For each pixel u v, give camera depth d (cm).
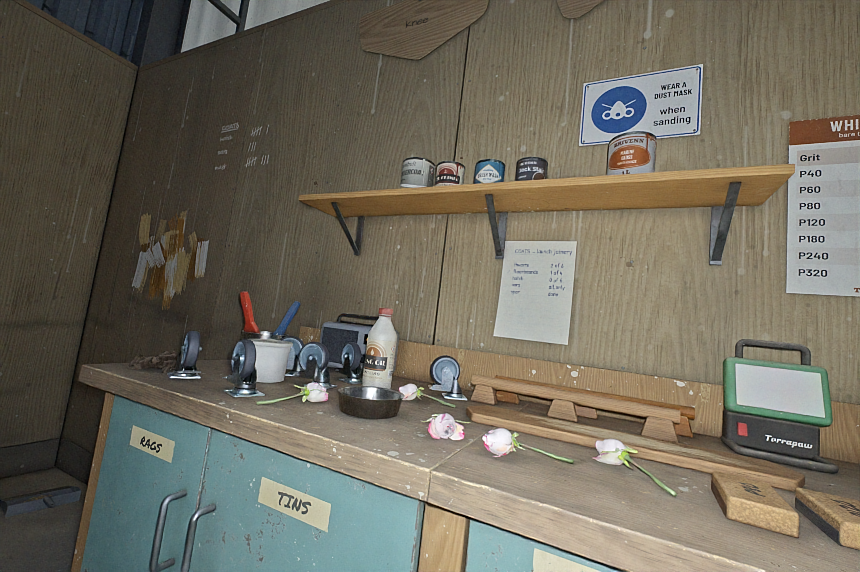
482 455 55.9
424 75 141.9
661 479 54.5
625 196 96.0
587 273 107.4
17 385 197.8
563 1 121.0
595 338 104.1
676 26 106.6
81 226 217.6
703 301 94.8
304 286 152.5
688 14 105.8
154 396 74.1
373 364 93.9
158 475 74.5
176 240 194.2
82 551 83.6
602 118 111.3
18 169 193.6
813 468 68.5
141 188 216.4
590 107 113.2
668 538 37.3
